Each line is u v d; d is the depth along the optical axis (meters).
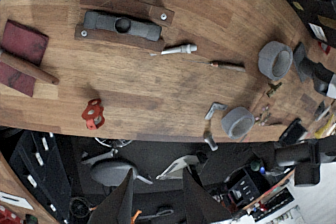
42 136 0.816
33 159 0.714
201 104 0.411
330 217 1.166
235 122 0.430
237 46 0.321
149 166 2.040
